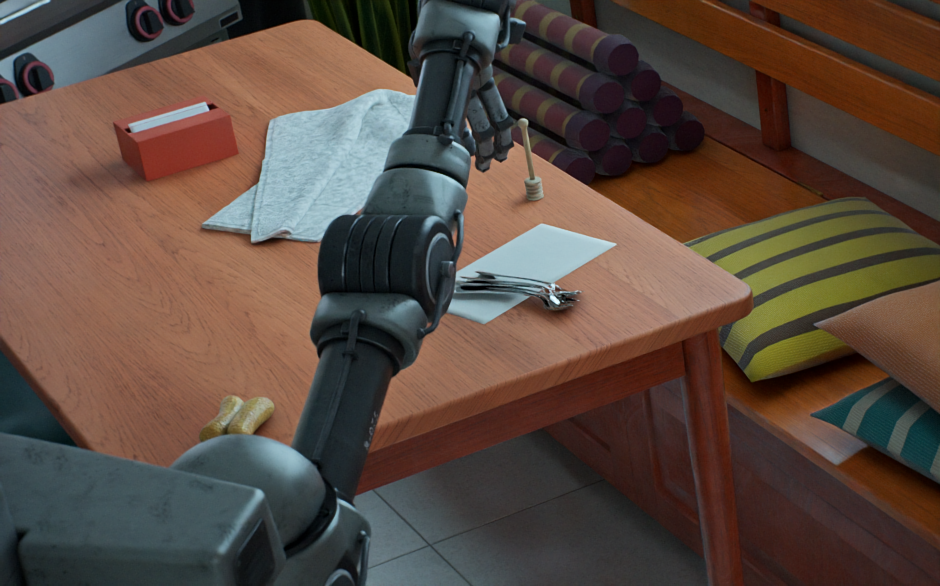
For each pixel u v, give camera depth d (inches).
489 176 110.30
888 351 101.90
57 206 113.62
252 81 125.81
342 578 69.71
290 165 113.49
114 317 101.63
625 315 95.74
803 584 114.16
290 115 119.36
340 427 73.85
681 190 134.40
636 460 127.19
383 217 78.56
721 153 138.43
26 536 63.35
